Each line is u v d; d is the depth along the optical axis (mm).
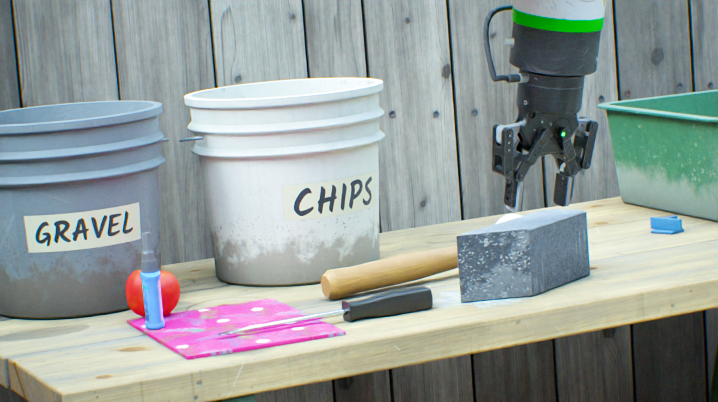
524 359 2940
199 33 2653
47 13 2555
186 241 2678
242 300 2315
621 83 2963
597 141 2954
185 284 2445
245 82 2690
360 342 2049
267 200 2357
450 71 2831
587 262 2303
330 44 2741
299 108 2330
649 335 3036
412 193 2824
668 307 2218
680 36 3000
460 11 2828
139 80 2624
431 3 2805
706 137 2587
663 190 2719
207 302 2318
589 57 2157
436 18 2811
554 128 2208
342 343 2043
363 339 2054
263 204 2359
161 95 2639
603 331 2996
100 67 2596
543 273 2225
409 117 2809
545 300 2186
